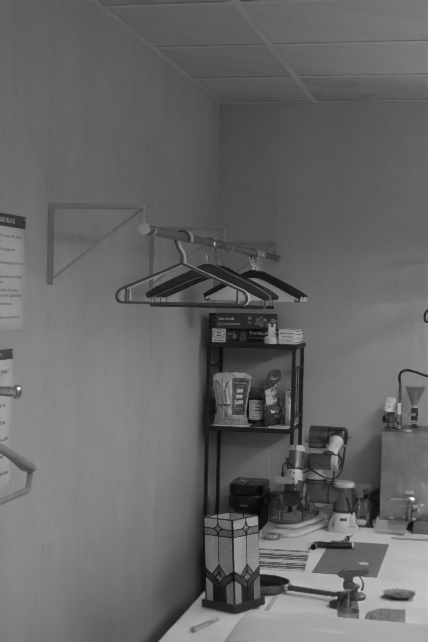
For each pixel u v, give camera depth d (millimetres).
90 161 3649
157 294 3985
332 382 5368
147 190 4295
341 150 5342
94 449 3768
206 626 3419
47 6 3249
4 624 3068
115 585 4037
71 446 3548
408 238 5283
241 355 5458
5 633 3076
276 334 5313
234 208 5455
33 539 3257
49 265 3299
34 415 3238
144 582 4403
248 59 4442
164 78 4485
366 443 5338
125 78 3988
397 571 4165
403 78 4751
